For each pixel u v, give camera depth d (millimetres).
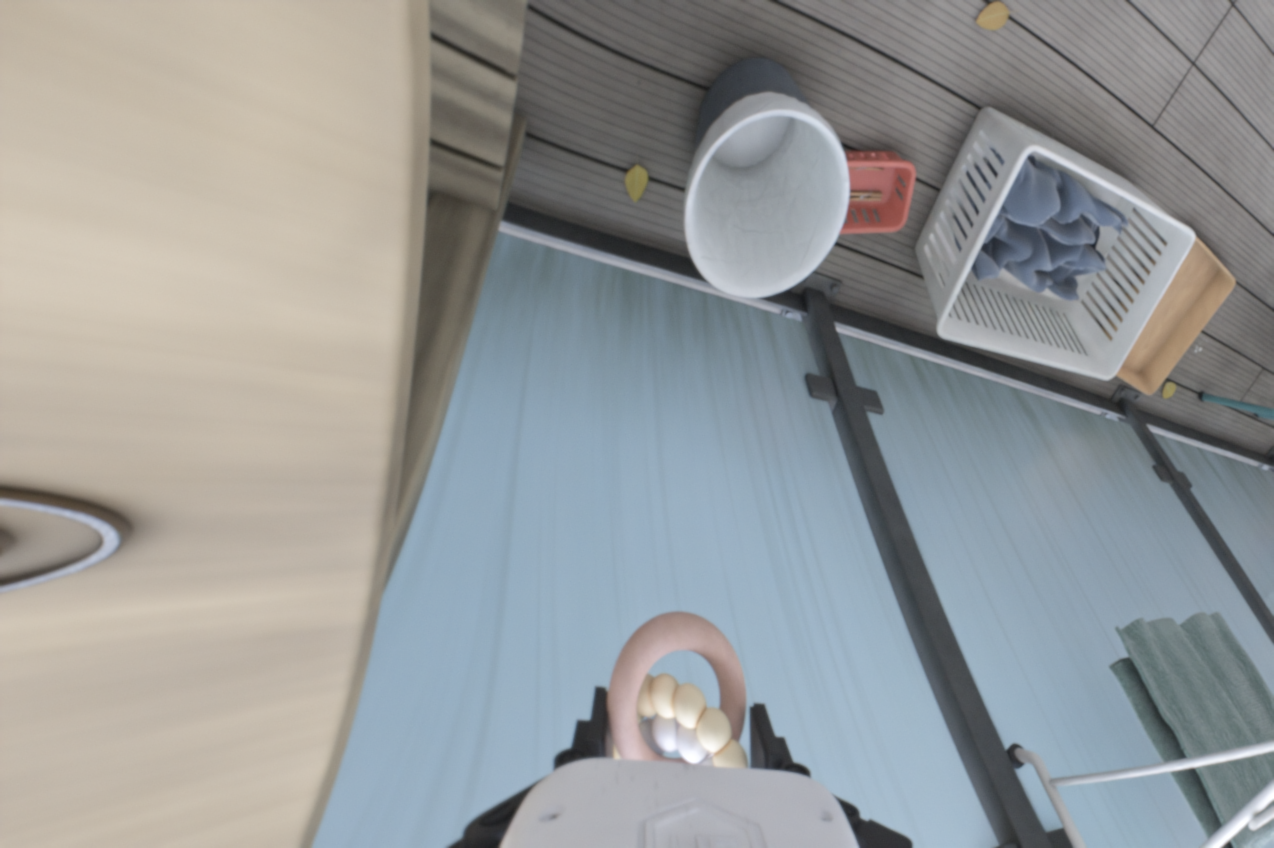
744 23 830
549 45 693
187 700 180
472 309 503
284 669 184
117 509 149
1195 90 1363
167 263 128
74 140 118
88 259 126
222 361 138
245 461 150
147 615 164
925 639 820
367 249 134
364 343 143
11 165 119
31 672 164
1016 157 1041
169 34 114
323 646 184
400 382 152
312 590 173
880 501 924
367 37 118
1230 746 783
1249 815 577
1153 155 1418
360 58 119
